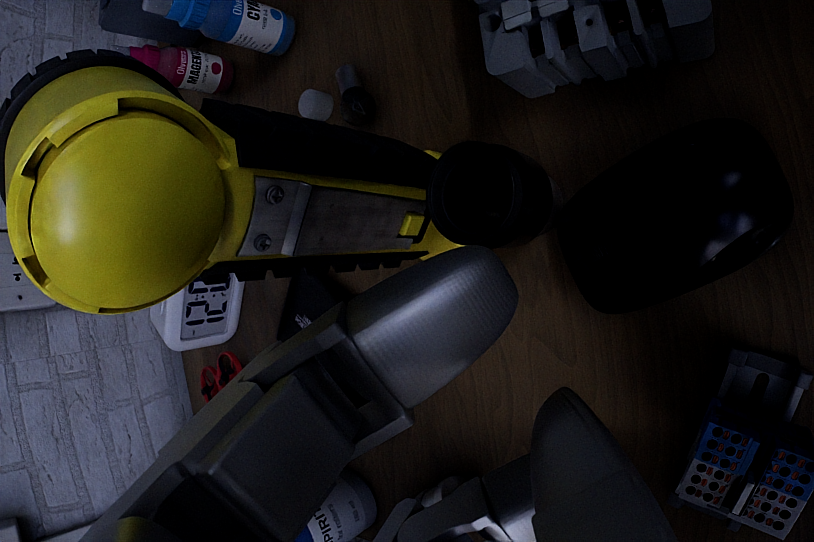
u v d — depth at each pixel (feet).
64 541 1.176
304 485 0.231
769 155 0.406
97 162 0.258
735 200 0.407
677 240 0.454
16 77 1.258
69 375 1.350
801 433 0.433
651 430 0.594
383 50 0.853
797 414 0.453
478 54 0.718
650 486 0.597
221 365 1.311
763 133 0.457
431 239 0.666
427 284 0.260
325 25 0.960
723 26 0.463
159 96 0.287
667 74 0.529
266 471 0.219
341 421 0.280
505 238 0.548
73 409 1.339
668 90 0.532
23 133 0.255
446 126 0.777
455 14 0.736
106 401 1.447
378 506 0.997
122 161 0.270
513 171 0.509
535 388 0.715
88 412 1.383
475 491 0.331
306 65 1.014
